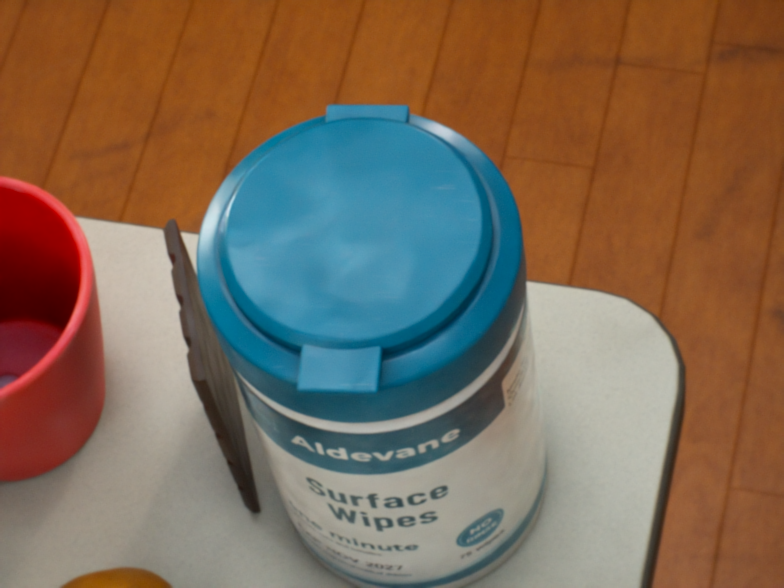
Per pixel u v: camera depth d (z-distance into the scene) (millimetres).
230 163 1870
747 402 1703
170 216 1851
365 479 768
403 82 1888
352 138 738
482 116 1862
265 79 1908
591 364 910
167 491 905
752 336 1730
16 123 1918
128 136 1896
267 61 1917
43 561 897
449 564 842
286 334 707
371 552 829
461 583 863
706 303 1750
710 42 1870
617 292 1764
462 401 737
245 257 721
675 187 1805
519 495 835
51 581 892
